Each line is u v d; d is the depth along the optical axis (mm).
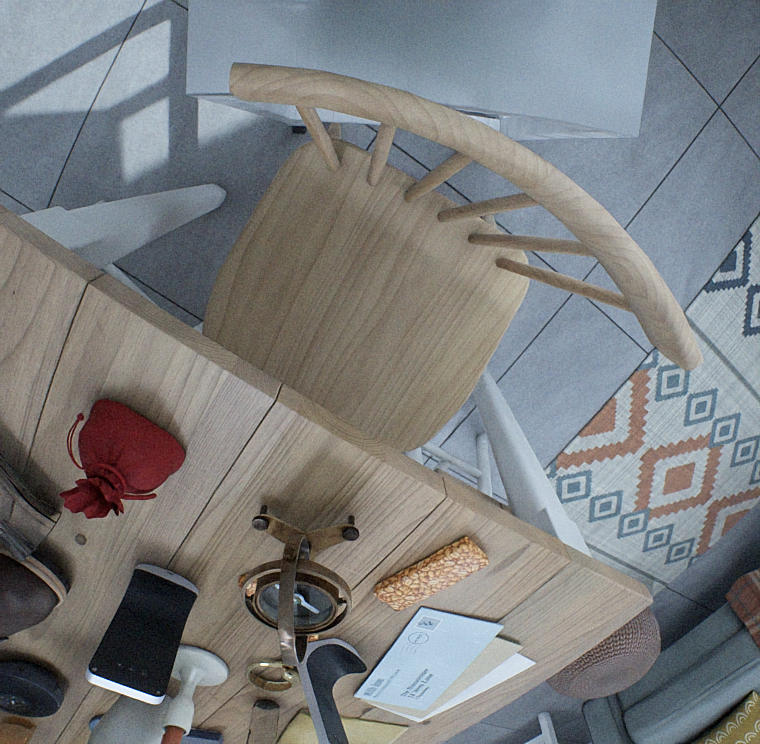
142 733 504
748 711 1326
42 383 371
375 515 442
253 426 396
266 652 535
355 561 467
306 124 368
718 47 895
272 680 566
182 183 996
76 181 971
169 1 827
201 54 366
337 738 434
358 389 723
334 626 379
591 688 1432
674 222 1075
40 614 422
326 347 693
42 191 973
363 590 487
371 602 496
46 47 841
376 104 252
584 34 370
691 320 1183
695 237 1091
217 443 402
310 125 368
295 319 673
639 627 1390
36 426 390
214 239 1054
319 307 667
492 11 362
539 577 493
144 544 452
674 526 1512
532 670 581
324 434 402
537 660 570
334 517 441
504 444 867
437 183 446
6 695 527
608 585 510
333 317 674
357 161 588
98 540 450
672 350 338
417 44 373
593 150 1001
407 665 545
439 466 1125
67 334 355
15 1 800
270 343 686
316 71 245
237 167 990
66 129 919
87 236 459
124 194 995
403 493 432
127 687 350
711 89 936
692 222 1075
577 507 1434
